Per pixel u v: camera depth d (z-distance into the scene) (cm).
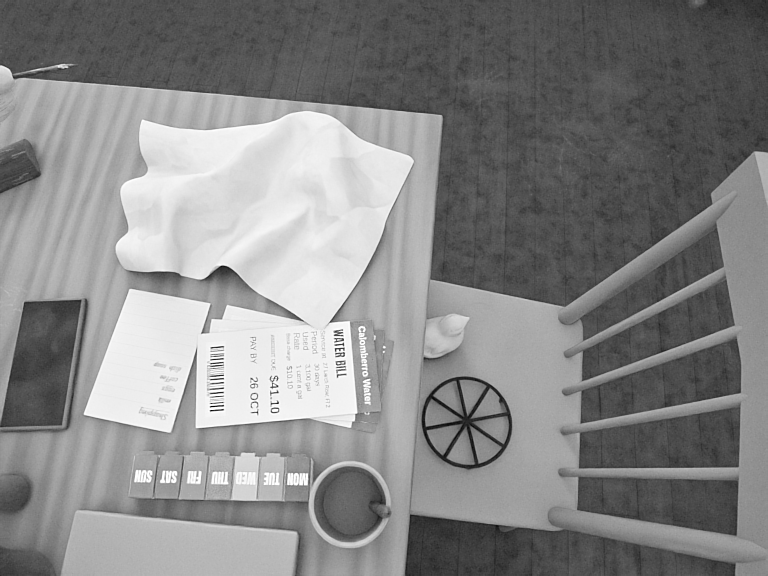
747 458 49.7
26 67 172.5
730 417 132.7
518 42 177.4
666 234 151.5
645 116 166.7
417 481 84.6
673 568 120.2
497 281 145.8
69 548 51.6
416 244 66.5
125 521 52.6
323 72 172.0
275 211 66.5
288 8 182.3
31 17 180.7
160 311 62.6
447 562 120.6
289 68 172.5
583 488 126.5
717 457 129.2
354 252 64.0
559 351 92.5
